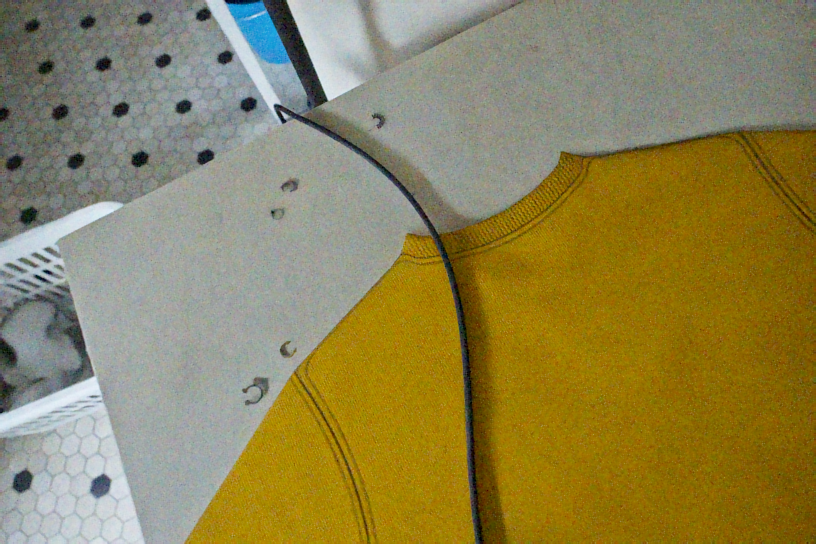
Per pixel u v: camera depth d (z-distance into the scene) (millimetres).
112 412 406
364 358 391
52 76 1634
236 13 1333
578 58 460
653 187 407
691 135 422
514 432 360
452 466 358
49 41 1686
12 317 1198
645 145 424
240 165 467
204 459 385
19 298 1266
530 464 352
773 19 448
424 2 526
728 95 430
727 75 436
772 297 368
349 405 381
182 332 421
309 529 356
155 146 1495
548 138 438
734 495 331
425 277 406
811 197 388
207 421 395
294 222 442
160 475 386
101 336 429
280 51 1474
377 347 392
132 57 1619
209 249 443
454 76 470
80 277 450
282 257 432
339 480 364
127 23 1670
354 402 381
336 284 418
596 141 431
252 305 421
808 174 395
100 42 1657
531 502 345
